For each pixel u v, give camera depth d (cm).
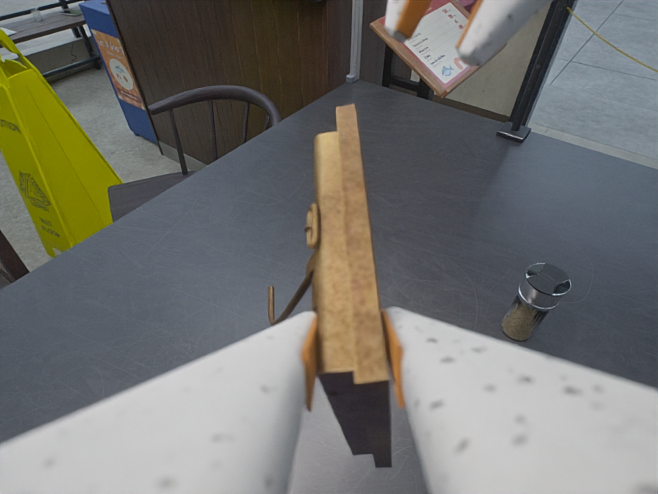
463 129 93.7
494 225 71.0
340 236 10.1
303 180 80.2
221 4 142.3
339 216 10.5
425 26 118.6
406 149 87.9
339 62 133.6
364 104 102.4
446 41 119.8
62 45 308.1
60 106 145.2
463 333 7.2
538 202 75.4
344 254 9.7
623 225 70.9
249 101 126.4
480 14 8.4
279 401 5.3
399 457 44.8
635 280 62.3
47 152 146.7
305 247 67.3
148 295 60.4
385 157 85.8
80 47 318.3
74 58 318.4
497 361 5.6
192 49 166.9
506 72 232.7
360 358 7.5
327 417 47.8
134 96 226.7
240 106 170.2
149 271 63.7
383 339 7.7
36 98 138.0
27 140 139.9
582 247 67.2
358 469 44.0
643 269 63.9
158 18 168.3
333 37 125.4
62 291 61.0
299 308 58.7
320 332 8.7
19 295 60.5
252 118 170.1
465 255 66.0
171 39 171.5
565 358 53.1
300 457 44.8
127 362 52.8
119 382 50.9
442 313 58.1
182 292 60.8
